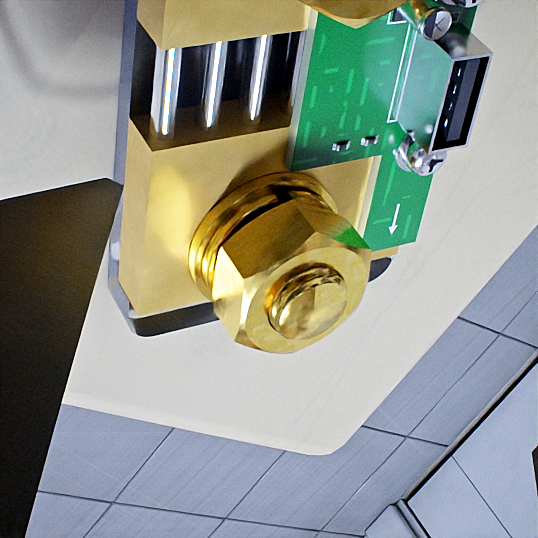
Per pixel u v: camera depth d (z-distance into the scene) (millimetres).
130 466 1454
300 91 136
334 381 198
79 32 131
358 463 1696
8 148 137
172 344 173
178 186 138
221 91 134
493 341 1655
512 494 1700
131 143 138
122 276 151
